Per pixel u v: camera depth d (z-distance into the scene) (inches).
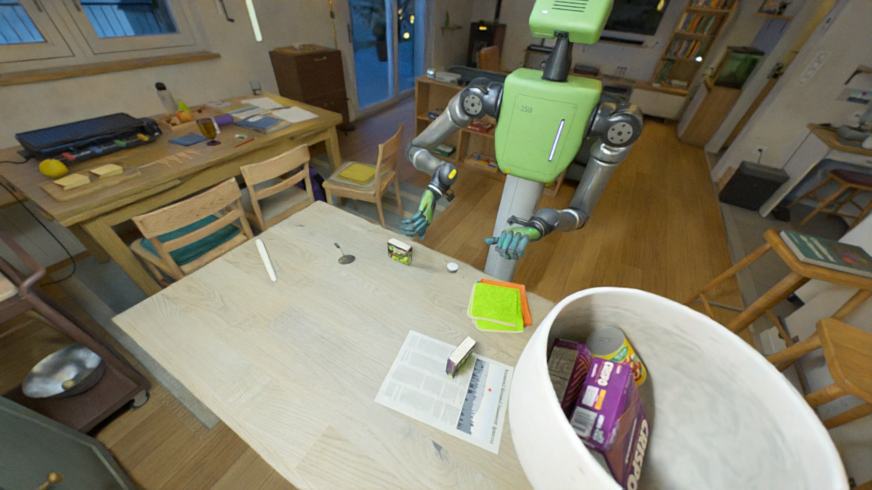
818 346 39.73
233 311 33.90
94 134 58.55
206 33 97.78
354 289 37.35
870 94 103.18
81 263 77.94
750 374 19.03
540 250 93.57
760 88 143.07
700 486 20.73
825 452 14.83
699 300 67.62
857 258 47.49
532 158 38.86
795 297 82.77
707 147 164.82
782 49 133.14
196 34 99.16
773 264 95.58
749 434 19.18
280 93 124.83
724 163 134.41
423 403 27.78
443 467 24.23
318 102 126.74
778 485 16.68
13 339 61.93
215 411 26.22
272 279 37.00
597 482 13.50
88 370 53.37
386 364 30.37
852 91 104.74
